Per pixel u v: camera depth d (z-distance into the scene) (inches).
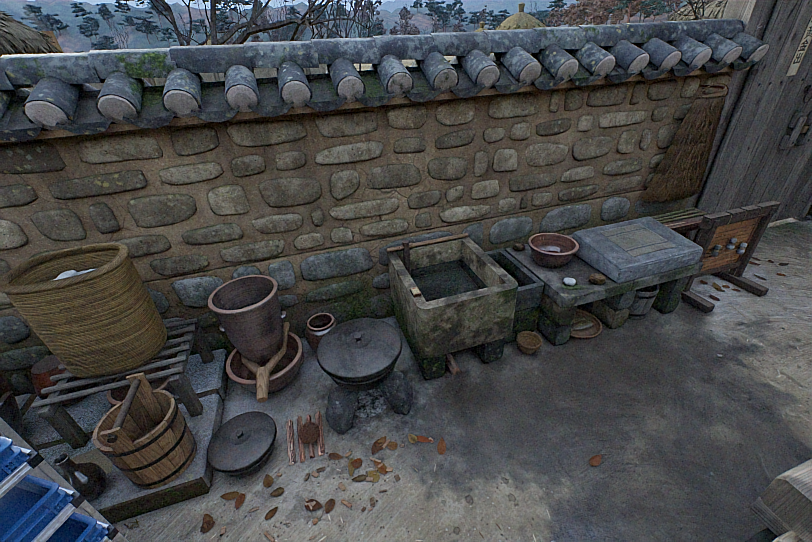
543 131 86.48
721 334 87.57
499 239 97.86
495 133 82.92
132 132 62.80
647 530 53.68
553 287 81.21
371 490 60.74
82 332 57.18
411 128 76.82
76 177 63.52
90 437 67.04
